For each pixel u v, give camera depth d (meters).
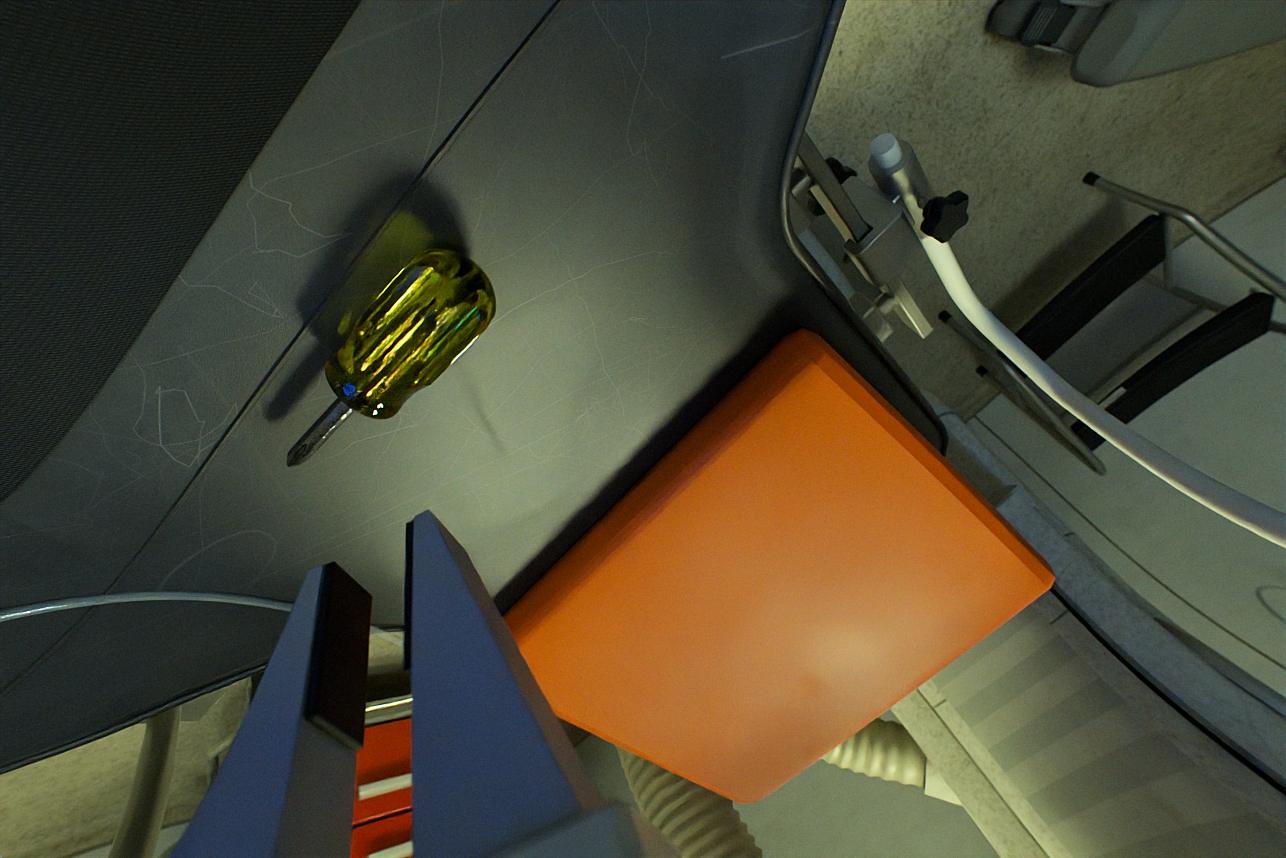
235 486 0.218
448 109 0.168
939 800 1.932
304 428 0.214
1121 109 1.602
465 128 0.173
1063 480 2.016
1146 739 0.711
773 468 0.287
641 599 0.315
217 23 0.138
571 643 0.323
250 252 0.172
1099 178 1.694
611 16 0.168
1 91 0.137
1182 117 1.717
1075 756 0.733
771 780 0.394
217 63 0.141
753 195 0.227
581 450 0.276
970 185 1.563
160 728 0.365
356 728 0.100
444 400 0.230
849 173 0.434
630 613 0.318
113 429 0.188
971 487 0.313
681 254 0.229
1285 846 0.665
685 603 0.319
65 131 0.141
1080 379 2.079
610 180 0.199
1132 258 1.655
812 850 2.098
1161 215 1.605
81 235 0.153
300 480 0.227
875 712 0.375
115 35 0.135
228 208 0.163
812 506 0.299
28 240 0.151
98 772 1.706
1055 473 2.036
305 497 0.233
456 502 0.267
